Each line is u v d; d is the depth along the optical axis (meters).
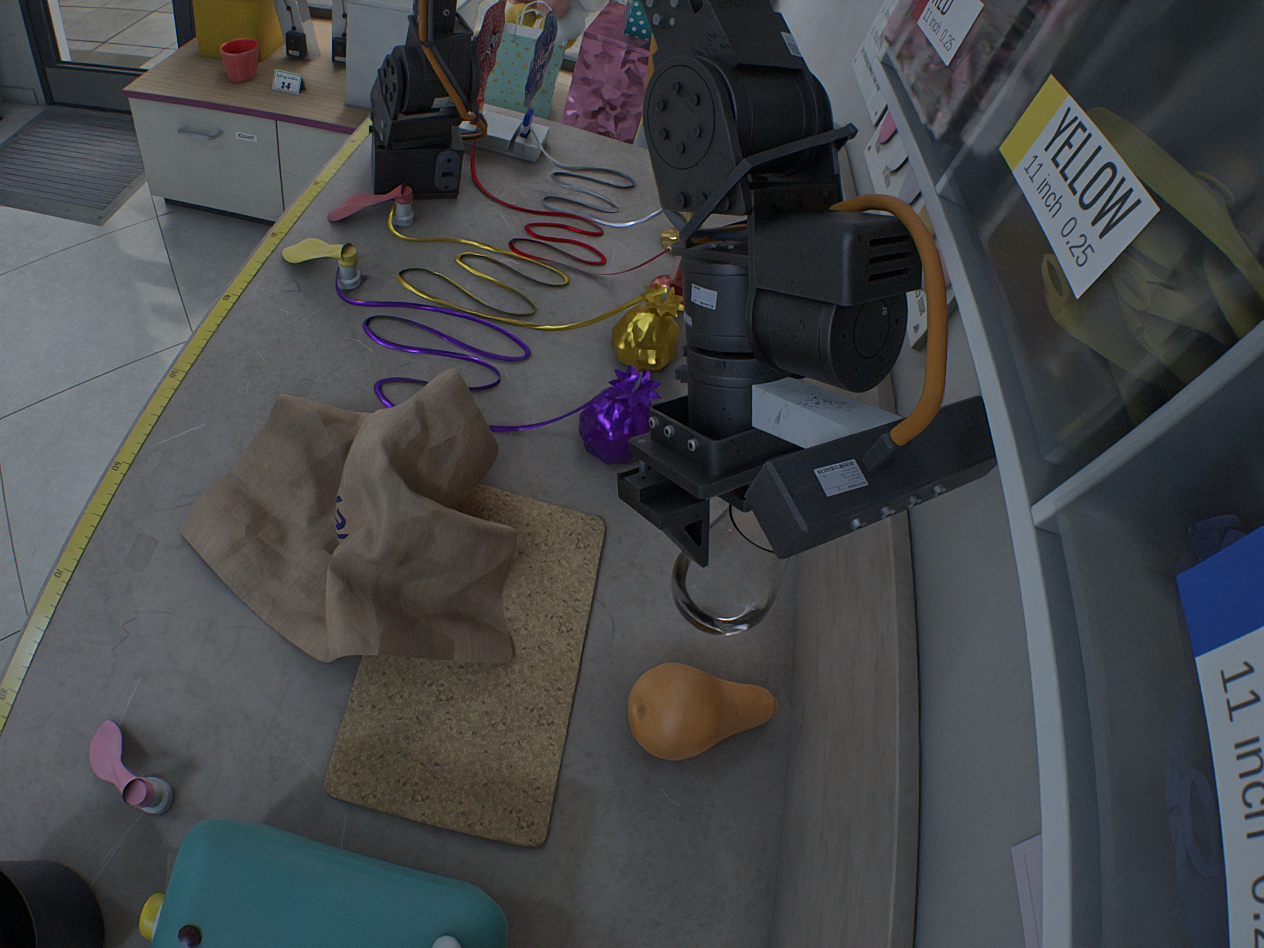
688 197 0.286
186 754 0.364
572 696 0.455
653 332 0.602
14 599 1.092
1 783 0.308
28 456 1.258
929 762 0.341
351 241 0.639
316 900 0.247
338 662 0.427
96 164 1.802
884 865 0.314
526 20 1.524
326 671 0.422
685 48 0.272
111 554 0.415
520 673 0.455
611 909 0.384
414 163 0.655
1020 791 0.265
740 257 0.285
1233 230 0.134
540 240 0.706
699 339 0.320
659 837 0.418
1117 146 0.148
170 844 0.330
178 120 1.464
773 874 0.419
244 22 1.441
